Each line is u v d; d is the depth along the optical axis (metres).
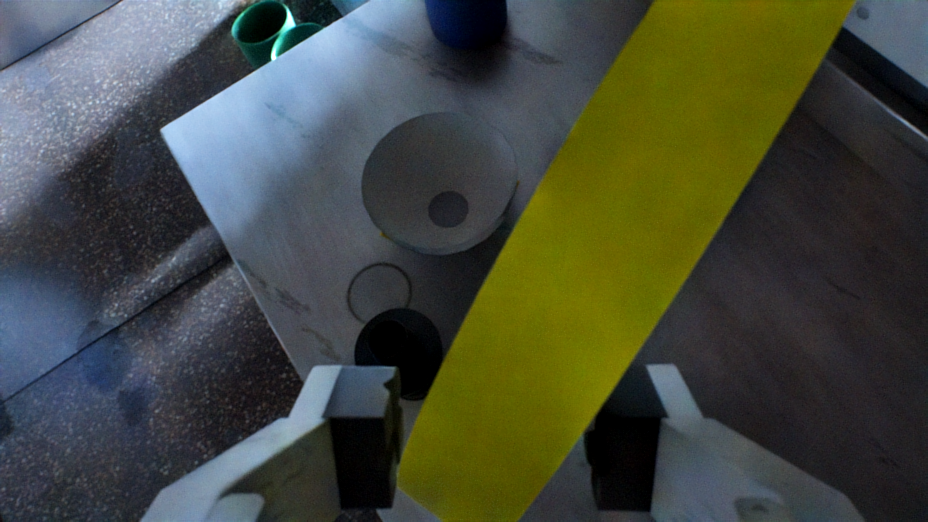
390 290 0.523
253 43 1.465
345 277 0.533
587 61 0.588
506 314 0.069
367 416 0.093
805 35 0.064
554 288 0.067
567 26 0.607
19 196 1.762
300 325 0.521
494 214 0.513
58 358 1.546
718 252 0.499
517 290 0.068
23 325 1.596
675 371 0.102
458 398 0.076
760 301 0.479
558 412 0.070
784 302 0.476
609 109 0.065
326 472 0.094
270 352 1.479
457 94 0.593
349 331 0.513
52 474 1.432
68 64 1.941
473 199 0.537
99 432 1.457
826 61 0.486
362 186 0.498
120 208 1.700
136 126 1.806
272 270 0.545
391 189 0.529
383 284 0.526
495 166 0.520
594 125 0.065
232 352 1.492
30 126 1.860
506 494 0.079
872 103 0.472
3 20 2.055
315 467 0.092
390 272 0.529
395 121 0.590
